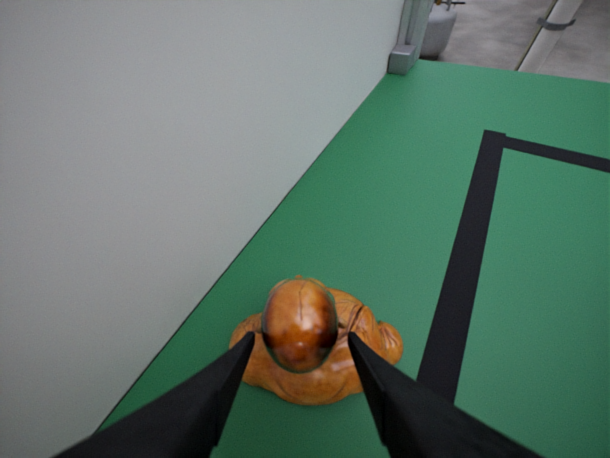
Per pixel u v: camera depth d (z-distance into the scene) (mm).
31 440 140
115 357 170
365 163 319
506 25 2271
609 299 195
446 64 456
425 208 267
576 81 381
